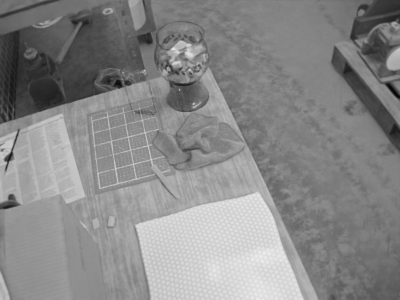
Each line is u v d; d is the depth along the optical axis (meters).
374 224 1.774
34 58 1.393
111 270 0.888
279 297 0.811
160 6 3.043
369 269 1.647
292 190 1.935
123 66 1.614
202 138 1.057
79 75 1.610
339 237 1.757
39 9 1.004
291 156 2.059
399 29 2.035
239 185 0.996
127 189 1.021
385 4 2.378
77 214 0.988
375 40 2.169
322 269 1.675
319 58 2.503
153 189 1.013
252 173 1.014
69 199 1.017
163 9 3.011
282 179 1.979
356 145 2.059
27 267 0.632
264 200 0.963
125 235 0.941
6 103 1.675
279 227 0.915
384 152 2.013
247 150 1.060
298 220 1.833
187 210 0.963
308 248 1.742
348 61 2.257
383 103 2.033
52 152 1.121
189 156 1.035
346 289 1.606
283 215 1.857
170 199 0.991
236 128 1.109
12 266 0.635
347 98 2.269
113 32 1.773
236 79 2.448
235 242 0.900
